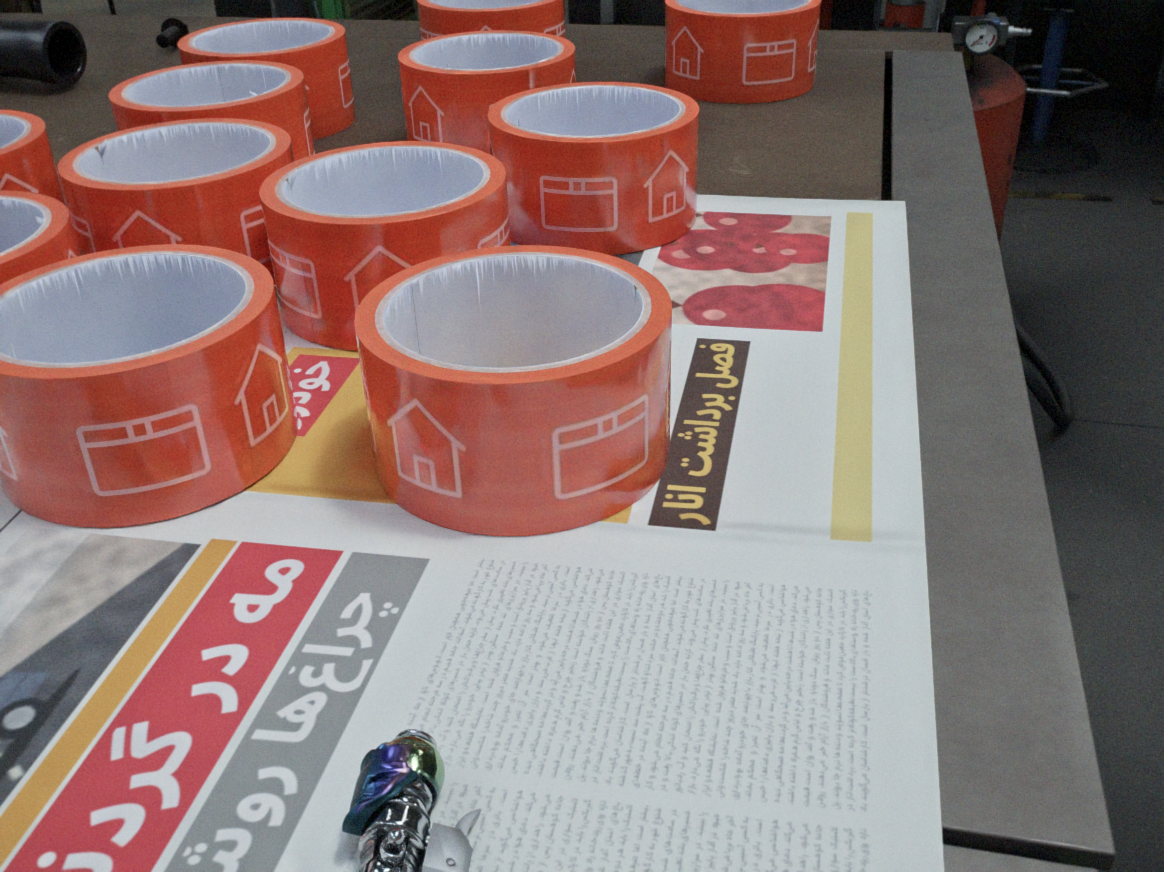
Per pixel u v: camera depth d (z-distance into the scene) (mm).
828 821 241
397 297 354
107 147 494
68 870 237
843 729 262
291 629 298
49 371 315
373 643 293
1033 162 3044
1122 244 2606
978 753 255
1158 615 1548
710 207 544
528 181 490
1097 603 1573
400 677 282
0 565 324
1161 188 2897
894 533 324
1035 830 237
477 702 274
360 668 285
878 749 257
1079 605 1570
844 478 348
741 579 310
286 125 559
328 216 409
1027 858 232
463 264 372
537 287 380
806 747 258
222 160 520
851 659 282
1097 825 238
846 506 336
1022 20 3398
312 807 249
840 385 396
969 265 477
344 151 473
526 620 299
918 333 427
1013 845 237
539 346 392
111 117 705
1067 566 1642
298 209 416
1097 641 1509
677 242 509
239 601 309
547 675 281
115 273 384
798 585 307
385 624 299
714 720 267
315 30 684
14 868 238
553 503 324
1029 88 2959
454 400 308
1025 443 361
